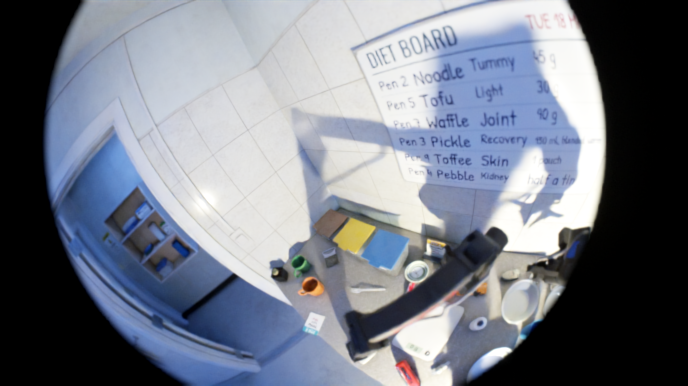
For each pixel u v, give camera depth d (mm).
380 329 152
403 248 533
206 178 655
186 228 566
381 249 576
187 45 572
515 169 242
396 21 294
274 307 1301
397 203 665
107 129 351
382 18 309
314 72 558
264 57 699
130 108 429
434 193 493
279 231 861
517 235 286
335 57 464
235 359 538
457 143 341
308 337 905
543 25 77
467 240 204
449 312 291
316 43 475
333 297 571
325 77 539
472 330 184
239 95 748
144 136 479
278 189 868
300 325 1044
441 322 275
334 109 603
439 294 156
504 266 295
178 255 1412
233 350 648
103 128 334
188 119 608
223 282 1721
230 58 710
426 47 277
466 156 337
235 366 461
